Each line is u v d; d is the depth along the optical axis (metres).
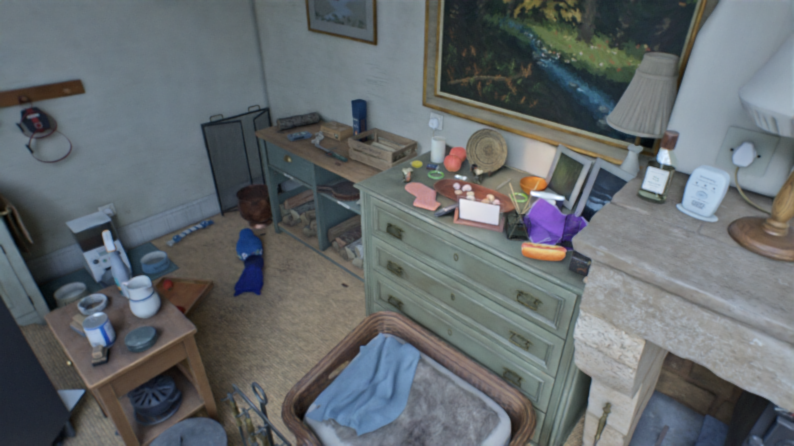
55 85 2.536
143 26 2.777
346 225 3.088
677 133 1.056
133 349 1.616
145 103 2.936
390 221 2.003
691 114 1.208
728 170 1.201
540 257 1.575
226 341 2.476
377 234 2.098
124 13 2.679
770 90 0.825
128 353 1.620
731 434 1.633
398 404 1.790
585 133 1.978
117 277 1.813
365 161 2.596
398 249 2.051
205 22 3.043
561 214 1.837
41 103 2.531
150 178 3.126
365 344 2.115
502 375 1.875
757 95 0.847
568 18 1.849
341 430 1.740
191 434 1.709
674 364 2.140
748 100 0.859
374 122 2.883
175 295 2.757
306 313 2.680
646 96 1.533
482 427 1.658
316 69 3.062
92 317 1.618
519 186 2.071
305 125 3.122
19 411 1.697
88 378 1.524
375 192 1.982
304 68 3.143
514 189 2.044
